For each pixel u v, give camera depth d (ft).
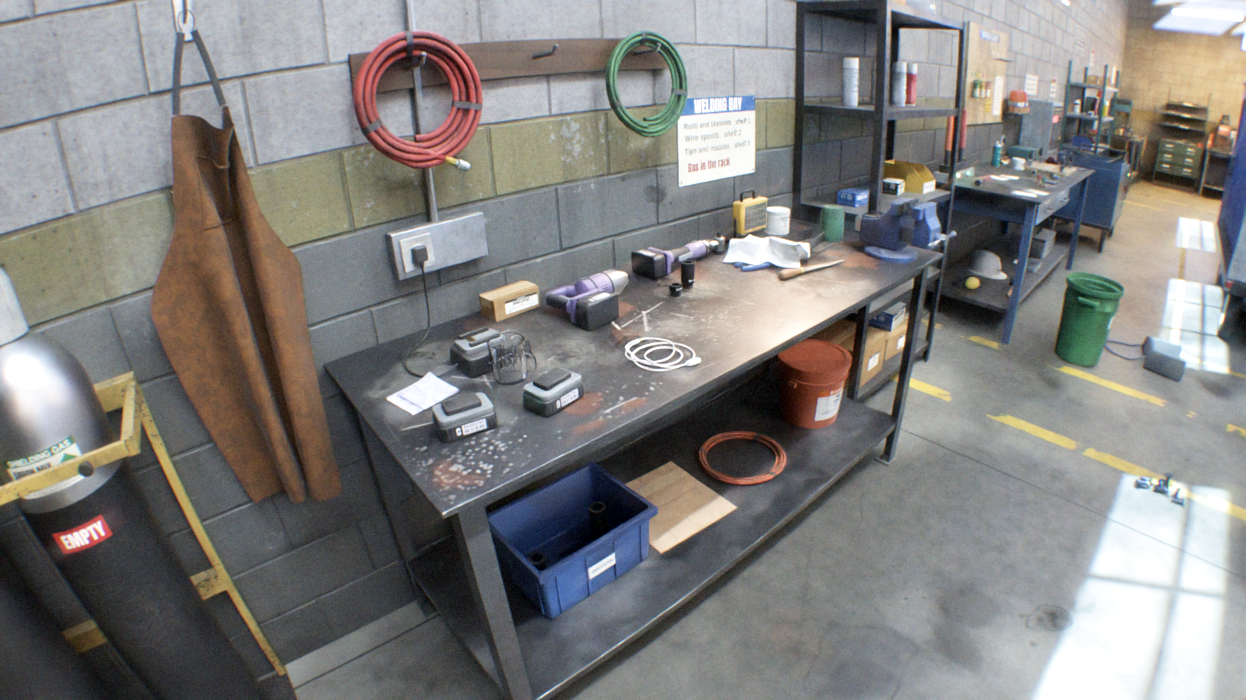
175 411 3.844
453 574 5.465
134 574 3.092
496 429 3.639
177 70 3.039
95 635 3.573
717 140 6.794
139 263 3.407
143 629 3.164
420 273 4.805
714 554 5.615
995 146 12.669
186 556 4.138
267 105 3.691
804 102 7.713
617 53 5.231
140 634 3.156
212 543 4.278
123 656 3.212
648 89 5.922
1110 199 15.365
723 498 6.349
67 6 2.581
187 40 3.155
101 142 3.009
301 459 4.294
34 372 2.521
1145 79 28.574
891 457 7.713
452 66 4.322
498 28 4.667
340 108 4.056
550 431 3.601
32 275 2.916
